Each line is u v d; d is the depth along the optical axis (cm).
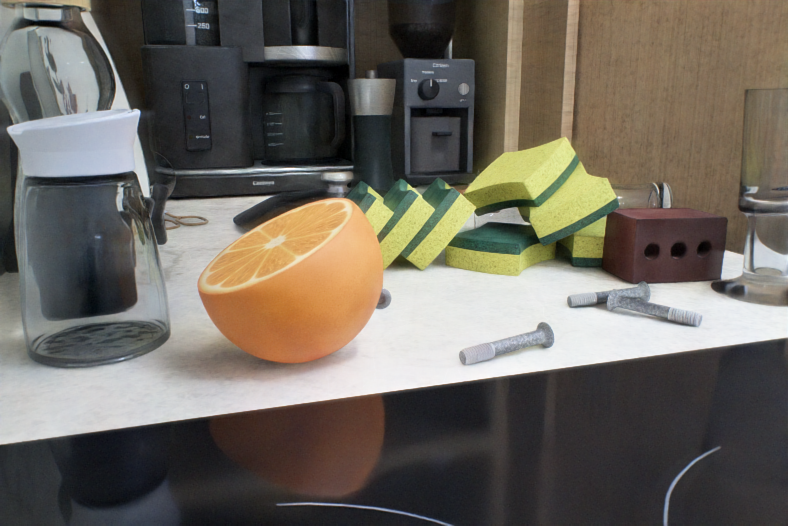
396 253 53.6
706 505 22.5
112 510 22.4
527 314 43.9
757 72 68.3
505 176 57.9
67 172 33.7
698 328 41.0
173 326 41.9
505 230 58.2
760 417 28.7
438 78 105.2
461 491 23.4
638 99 83.5
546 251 58.4
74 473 24.6
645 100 82.4
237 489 23.5
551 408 29.6
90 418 29.7
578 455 25.7
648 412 29.2
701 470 24.6
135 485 23.8
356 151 90.8
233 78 95.8
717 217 50.5
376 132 89.0
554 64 94.5
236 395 32.0
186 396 31.9
